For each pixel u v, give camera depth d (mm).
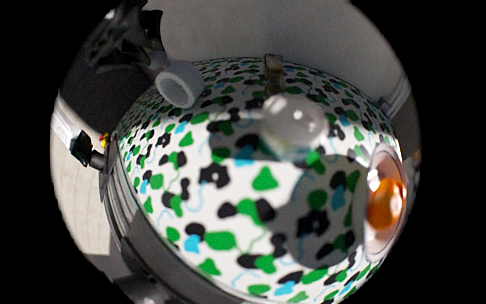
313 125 92
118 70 565
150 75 930
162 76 149
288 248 83
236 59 336
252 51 301
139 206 129
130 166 197
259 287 58
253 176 134
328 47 141
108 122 739
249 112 185
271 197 118
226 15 180
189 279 53
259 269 75
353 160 105
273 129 102
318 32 120
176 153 177
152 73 870
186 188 144
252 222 109
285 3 83
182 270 59
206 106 218
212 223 116
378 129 102
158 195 146
